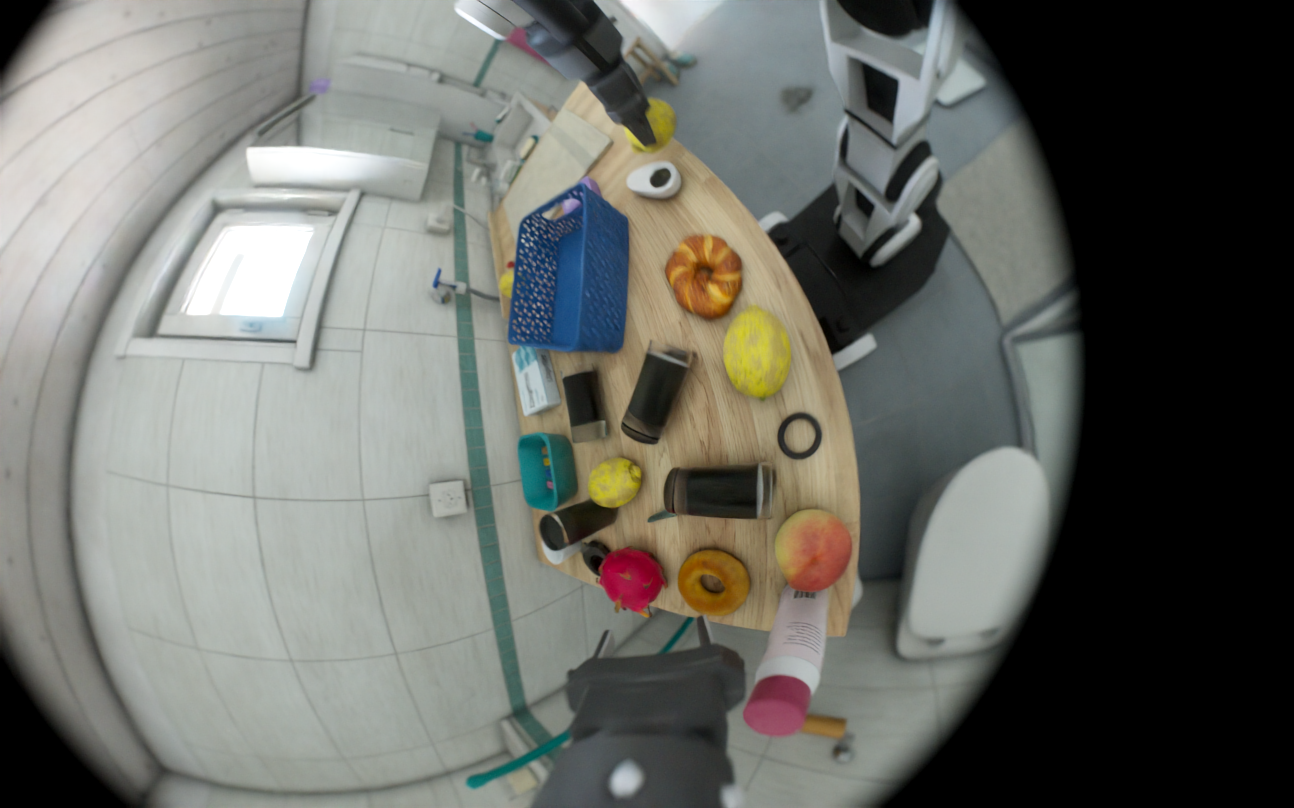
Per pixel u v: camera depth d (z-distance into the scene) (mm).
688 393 274
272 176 480
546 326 529
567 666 407
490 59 831
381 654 276
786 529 109
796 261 423
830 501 93
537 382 521
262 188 490
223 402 326
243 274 470
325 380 468
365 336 547
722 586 168
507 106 955
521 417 649
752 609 120
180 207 306
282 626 210
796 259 421
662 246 303
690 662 56
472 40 694
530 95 1099
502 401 661
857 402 307
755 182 570
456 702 263
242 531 261
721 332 234
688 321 276
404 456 497
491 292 784
